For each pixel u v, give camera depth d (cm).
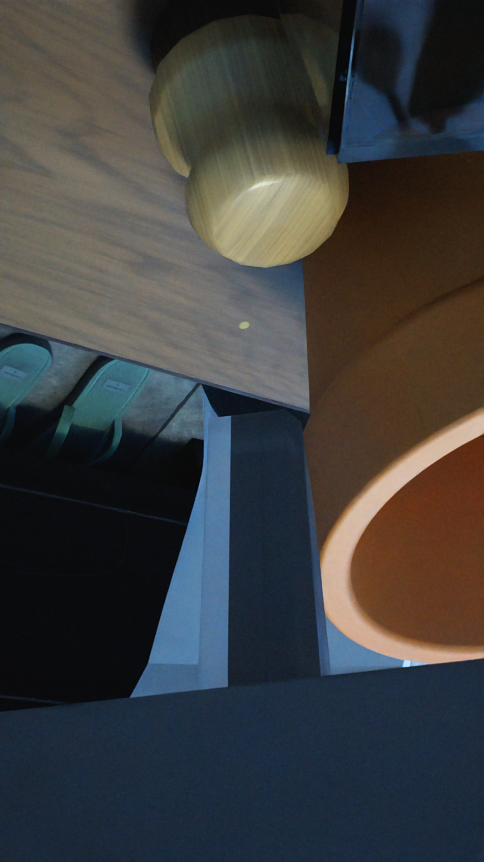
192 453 158.6
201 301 33.7
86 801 10.4
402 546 30.8
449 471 32.7
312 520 16.4
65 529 137.8
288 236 24.2
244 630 13.2
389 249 27.3
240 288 33.6
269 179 23.1
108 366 144.4
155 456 161.5
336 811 10.0
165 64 25.2
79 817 10.3
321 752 10.4
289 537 14.5
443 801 9.9
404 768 10.2
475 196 27.0
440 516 31.9
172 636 54.5
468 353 23.6
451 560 31.4
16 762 10.8
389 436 23.9
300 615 13.4
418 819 9.8
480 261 25.6
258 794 10.2
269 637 13.1
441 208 27.1
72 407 148.4
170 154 25.9
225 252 24.4
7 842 10.2
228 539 14.6
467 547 31.7
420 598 30.3
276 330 35.1
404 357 24.5
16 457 140.3
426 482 32.3
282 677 12.6
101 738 10.9
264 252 24.5
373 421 24.4
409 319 24.9
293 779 10.3
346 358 26.8
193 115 24.8
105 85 27.9
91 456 156.2
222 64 24.4
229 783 10.3
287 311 34.6
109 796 10.4
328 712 10.7
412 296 25.9
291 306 34.5
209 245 24.7
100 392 147.3
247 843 9.9
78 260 31.8
